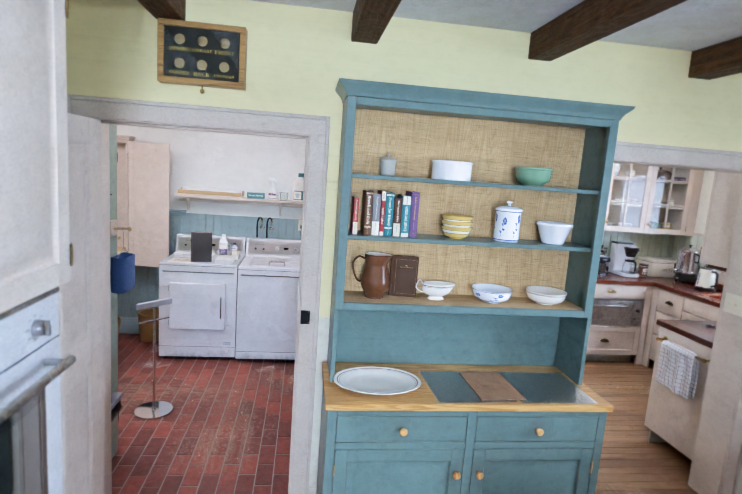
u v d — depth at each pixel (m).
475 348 2.495
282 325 4.511
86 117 2.005
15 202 0.976
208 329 4.428
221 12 2.132
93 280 2.146
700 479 2.986
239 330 4.468
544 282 2.487
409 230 2.191
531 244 2.250
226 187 4.955
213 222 4.995
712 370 2.941
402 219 2.177
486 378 2.334
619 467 3.223
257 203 5.000
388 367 2.394
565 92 2.379
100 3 2.068
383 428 2.040
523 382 2.327
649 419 3.581
